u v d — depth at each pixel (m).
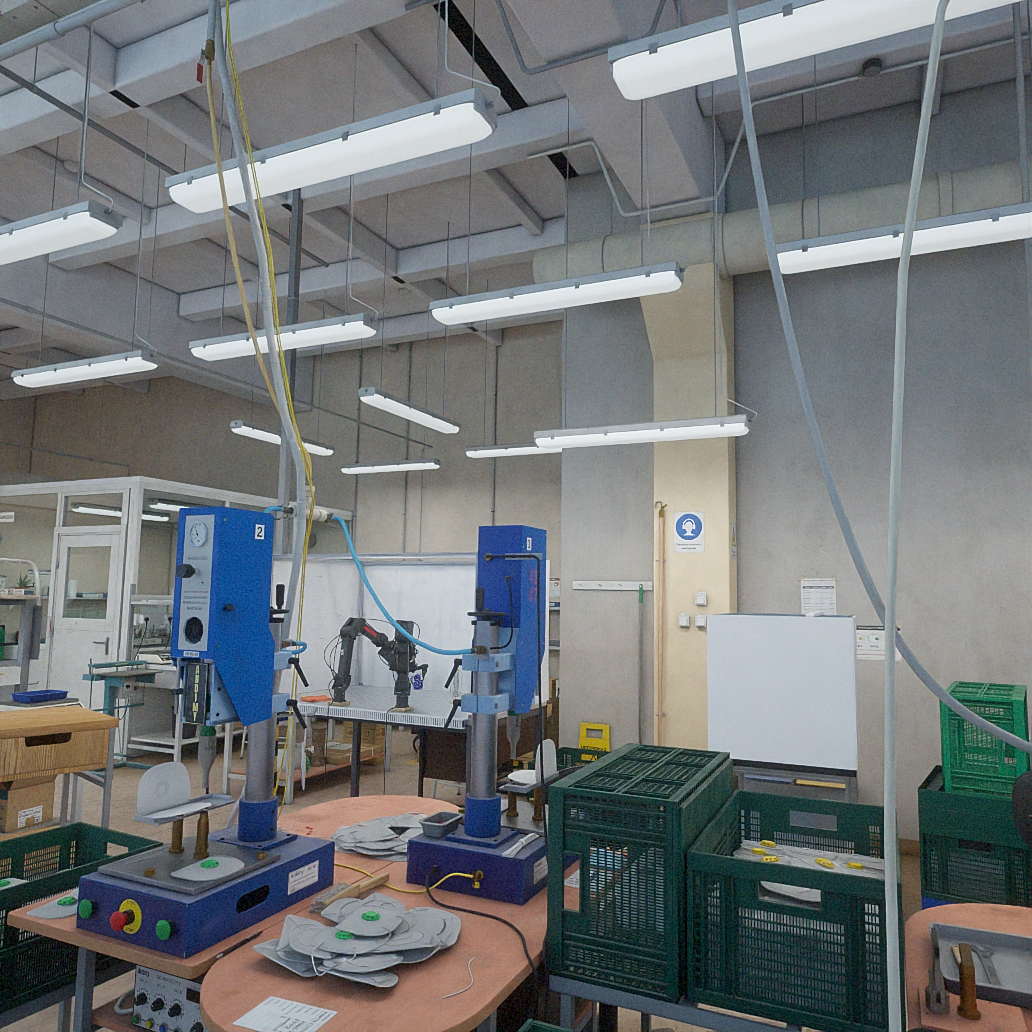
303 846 2.023
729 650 3.597
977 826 3.153
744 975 1.564
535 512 9.053
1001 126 4.892
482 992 1.512
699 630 5.087
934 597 4.788
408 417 6.244
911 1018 1.443
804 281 5.302
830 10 1.902
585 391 5.898
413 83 4.956
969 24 4.139
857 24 1.920
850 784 3.364
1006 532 4.663
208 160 5.967
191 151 5.849
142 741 7.205
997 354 4.776
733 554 5.177
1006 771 3.160
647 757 2.084
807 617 3.478
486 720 2.116
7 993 1.916
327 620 4.879
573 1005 1.685
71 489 7.636
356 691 4.770
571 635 5.750
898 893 1.461
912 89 5.008
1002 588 4.643
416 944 1.610
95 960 1.974
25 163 5.810
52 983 2.001
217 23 2.356
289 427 2.315
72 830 2.450
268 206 6.159
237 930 1.758
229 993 1.493
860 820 2.023
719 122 5.387
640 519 5.618
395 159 2.549
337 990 1.511
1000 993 1.498
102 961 2.119
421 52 4.742
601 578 5.697
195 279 8.245
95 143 5.765
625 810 1.675
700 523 5.152
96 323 7.724
